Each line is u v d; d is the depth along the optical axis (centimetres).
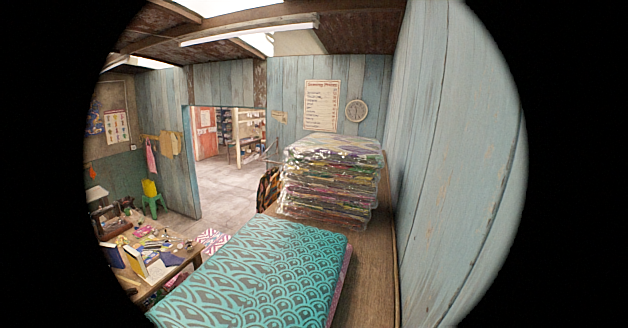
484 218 12.4
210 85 260.8
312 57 204.8
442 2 25.4
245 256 31.3
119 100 302.8
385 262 37.1
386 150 128.3
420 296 21.6
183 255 162.0
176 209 368.1
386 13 115.3
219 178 547.2
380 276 33.8
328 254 32.8
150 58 221.9
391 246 41.6
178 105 292.9
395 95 112.5
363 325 25.1
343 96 204.4
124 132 321.6
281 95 228.4
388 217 52.8
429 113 32.0
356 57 189.6
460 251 14.9
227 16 126.0
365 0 96.1
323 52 197.4
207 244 293.5
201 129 668.7
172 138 312.7
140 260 127.7
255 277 27.4
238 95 249.0
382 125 198.2
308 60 207.1
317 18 108.5
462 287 13.3
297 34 161.8
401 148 60.4
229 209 396.8
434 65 30.9
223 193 462.1
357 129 207.9
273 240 35.5
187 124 305.8
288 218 50.7
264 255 31.8
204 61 255.3
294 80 218.4
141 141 356.5
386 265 36.3
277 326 20.8
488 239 11.1
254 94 240.5
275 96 231.4
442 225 20.1
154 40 156.4
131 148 335.9
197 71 262.9
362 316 26.5
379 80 188.0
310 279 27.7
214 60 250.7
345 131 213.0
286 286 26.3
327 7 103.7
